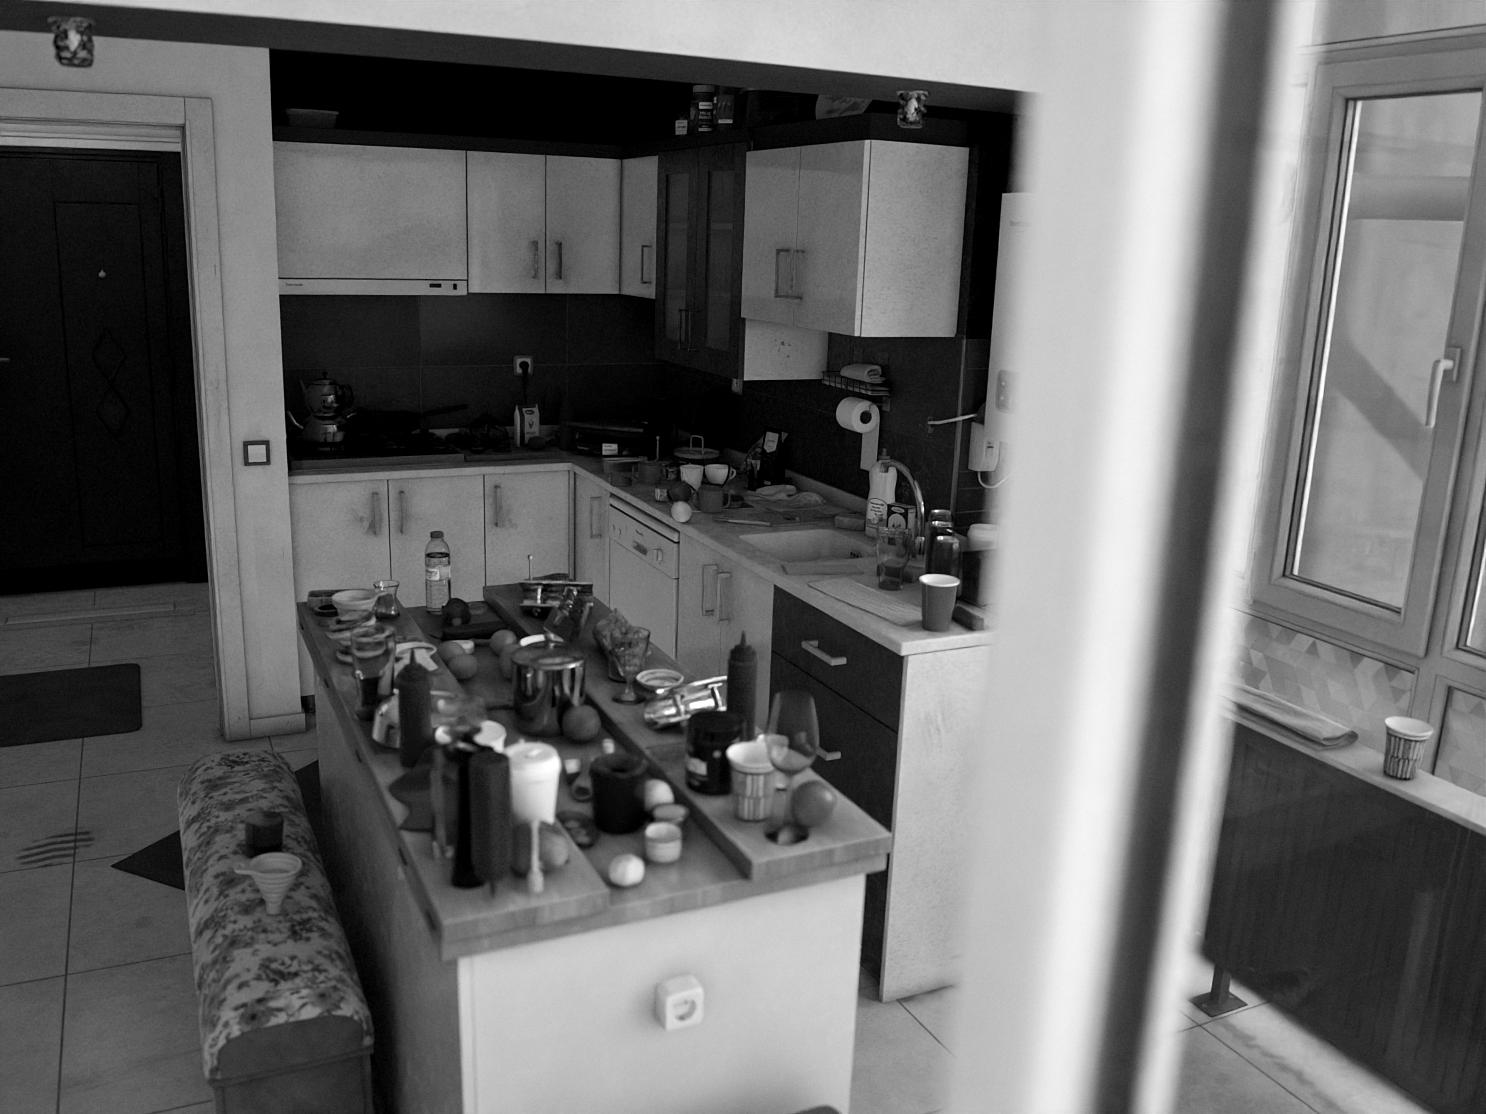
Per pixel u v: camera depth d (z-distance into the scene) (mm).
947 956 3009
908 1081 2676
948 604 2792
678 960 1888
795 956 1985
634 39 2362
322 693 2950
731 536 3633
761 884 1899
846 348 4029
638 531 4157
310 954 2275
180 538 6107
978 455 3510
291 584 4278
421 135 4472
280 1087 2193
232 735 4298
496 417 5166
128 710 4517
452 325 4997
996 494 3624
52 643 5213
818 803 1953
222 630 4201
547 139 4979
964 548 3497
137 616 5603
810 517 3900
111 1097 2512
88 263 5646
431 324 4961
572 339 5226
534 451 4785
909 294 3399
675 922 1869
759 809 1981
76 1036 2697
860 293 3335
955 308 3474
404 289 4575
